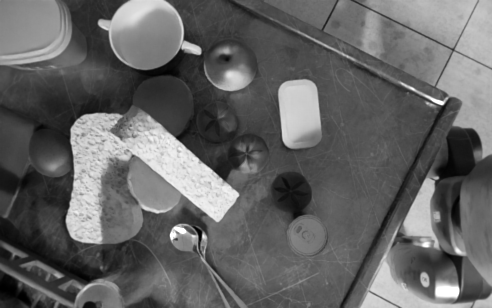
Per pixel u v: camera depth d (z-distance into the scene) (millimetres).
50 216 759
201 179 657
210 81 734
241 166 716
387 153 751
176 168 641
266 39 770
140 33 769
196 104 766
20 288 741
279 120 760
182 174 646
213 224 750
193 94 767
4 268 657
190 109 742
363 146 753
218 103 727
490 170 654
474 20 1652
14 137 760
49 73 776
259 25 772
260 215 750
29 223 759
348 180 750
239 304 737
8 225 760
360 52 746
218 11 776
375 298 1593
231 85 718
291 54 767
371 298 1593
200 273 746
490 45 1645
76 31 725
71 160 726
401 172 749
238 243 748
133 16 759
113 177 718
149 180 708
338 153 754
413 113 755
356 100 759
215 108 719
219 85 722
